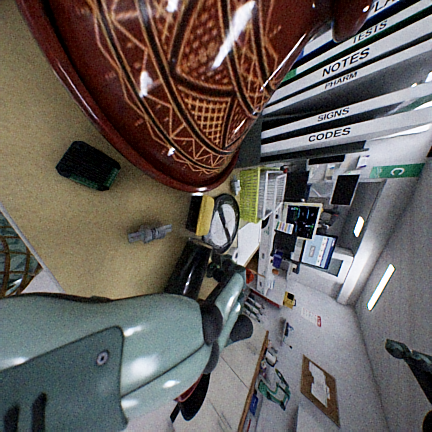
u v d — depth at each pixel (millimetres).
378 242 2632
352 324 2920
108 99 98
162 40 84
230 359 2188
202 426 1627
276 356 2364
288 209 1730
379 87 217
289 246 1862
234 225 424
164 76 93
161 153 132
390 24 153
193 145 135
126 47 84
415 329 1670
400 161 2162
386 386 1918
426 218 1831
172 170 154
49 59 76
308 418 1737
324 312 3207
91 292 151
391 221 2431
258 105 125
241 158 334
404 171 2164
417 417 1452
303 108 266
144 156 133
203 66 91
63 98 112
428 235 1752
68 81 81
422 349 1542
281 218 1821
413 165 2090
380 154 2277
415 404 1498
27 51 96
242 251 529
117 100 98
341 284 3294
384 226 2509
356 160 2486
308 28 86
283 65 101
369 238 2606
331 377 2216
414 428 1459
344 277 3118
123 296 181
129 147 113
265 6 77
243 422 1623
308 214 1616
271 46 88
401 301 1959
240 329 80
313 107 268
